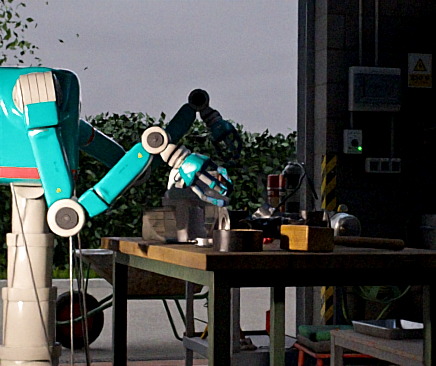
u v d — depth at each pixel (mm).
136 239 3352
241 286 2469
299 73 6750
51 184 2752
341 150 6442
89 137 3024
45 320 2981
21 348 2940
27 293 2958
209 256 2409
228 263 2420
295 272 2506
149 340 7484
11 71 2844
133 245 3093
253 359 4450
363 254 2512
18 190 2964
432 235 6377
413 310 6550
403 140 6555
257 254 2441
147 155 2762
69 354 6764
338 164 6434
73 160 2861
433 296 2602
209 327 2473
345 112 6453
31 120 2724
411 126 6572
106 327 8248
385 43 6535
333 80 6436
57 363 3013
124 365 3484
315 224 2742
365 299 6465
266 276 2486
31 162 2831
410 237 6556
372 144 6498
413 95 6579
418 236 6569
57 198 2756
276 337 3630
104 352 6865
